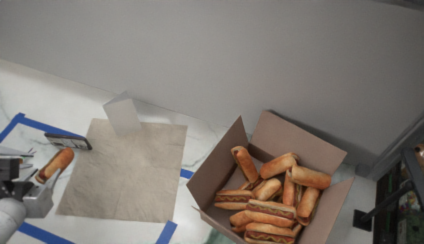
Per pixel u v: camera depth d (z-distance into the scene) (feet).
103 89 4.487
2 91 4.444
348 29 2.433
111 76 4.137
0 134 4.041
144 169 3.802
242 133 3.524
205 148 3.988
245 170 3.406
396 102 2.854
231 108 3.798
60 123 4.158
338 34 2.497
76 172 3.762
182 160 3.885
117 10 3.120
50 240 3.317
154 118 4.234
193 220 3.468
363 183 3.759
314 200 3.199
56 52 4.123
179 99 4.027
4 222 2.157
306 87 3.087
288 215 2.848
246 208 3.076
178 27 3.024
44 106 4.310
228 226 3.420
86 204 3.543
